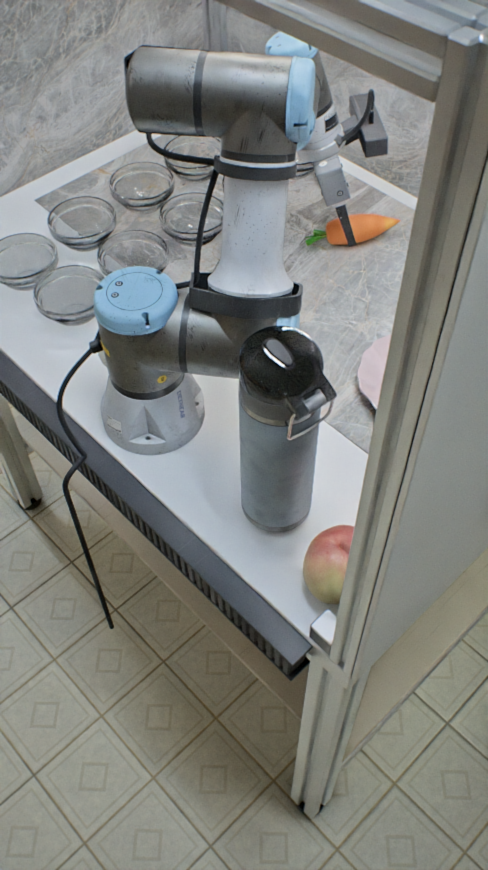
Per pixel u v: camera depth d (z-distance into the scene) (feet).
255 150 2.409
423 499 1.800
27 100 3.980
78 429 3.225
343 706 2.960
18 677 4.929
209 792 4.498
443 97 1.057
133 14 4.125
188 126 2.441
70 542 5.525
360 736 3.925
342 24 1.142
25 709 4.805
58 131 4.217
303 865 4.264
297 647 2.636
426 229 1.213
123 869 4.263
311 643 2.645
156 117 2.426
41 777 4.561
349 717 3.218
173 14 4.303
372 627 2.228
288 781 4.529
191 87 2.356
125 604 5.227
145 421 3.042
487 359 1.524
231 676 4.916
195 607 4.367
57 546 5.506
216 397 3.309
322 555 2.583
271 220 2.538
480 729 4.696
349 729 3.403
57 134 4.223
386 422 1.586
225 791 4.501
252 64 2.345
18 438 5.128
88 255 3.892
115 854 4.309
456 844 4.317
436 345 1.348
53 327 3.581
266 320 2.648
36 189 4.238
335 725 3.082
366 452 3.114
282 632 2.669
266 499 2.704
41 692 4.869
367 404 3.265
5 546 5.512
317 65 3.177
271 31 4.254
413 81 1.079
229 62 2.353
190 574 2.904
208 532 2.904
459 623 4.288
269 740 4.673
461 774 4.541
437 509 1.954
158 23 4.268
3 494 5.783
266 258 2.591
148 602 5.234
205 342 2.695
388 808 4.434
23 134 4.077
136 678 4.916
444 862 4.264
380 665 4.148
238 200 2.511
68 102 4.156
